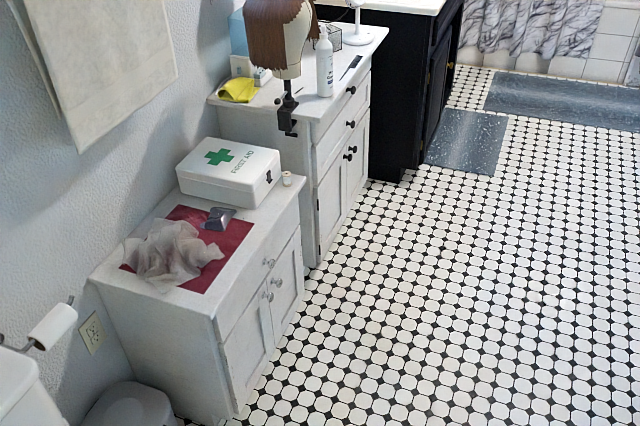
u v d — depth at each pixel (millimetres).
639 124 3024
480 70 3629
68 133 1252
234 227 1541
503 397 1791
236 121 1831
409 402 1789
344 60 1942
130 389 1535
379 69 2358
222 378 1531
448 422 1731
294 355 1946
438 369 1881
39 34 1012
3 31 1044
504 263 2258
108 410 1483
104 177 1397
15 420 999
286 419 1758
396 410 1769
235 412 1665
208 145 1700
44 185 1220
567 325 2004
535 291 2135
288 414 1771
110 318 1537
